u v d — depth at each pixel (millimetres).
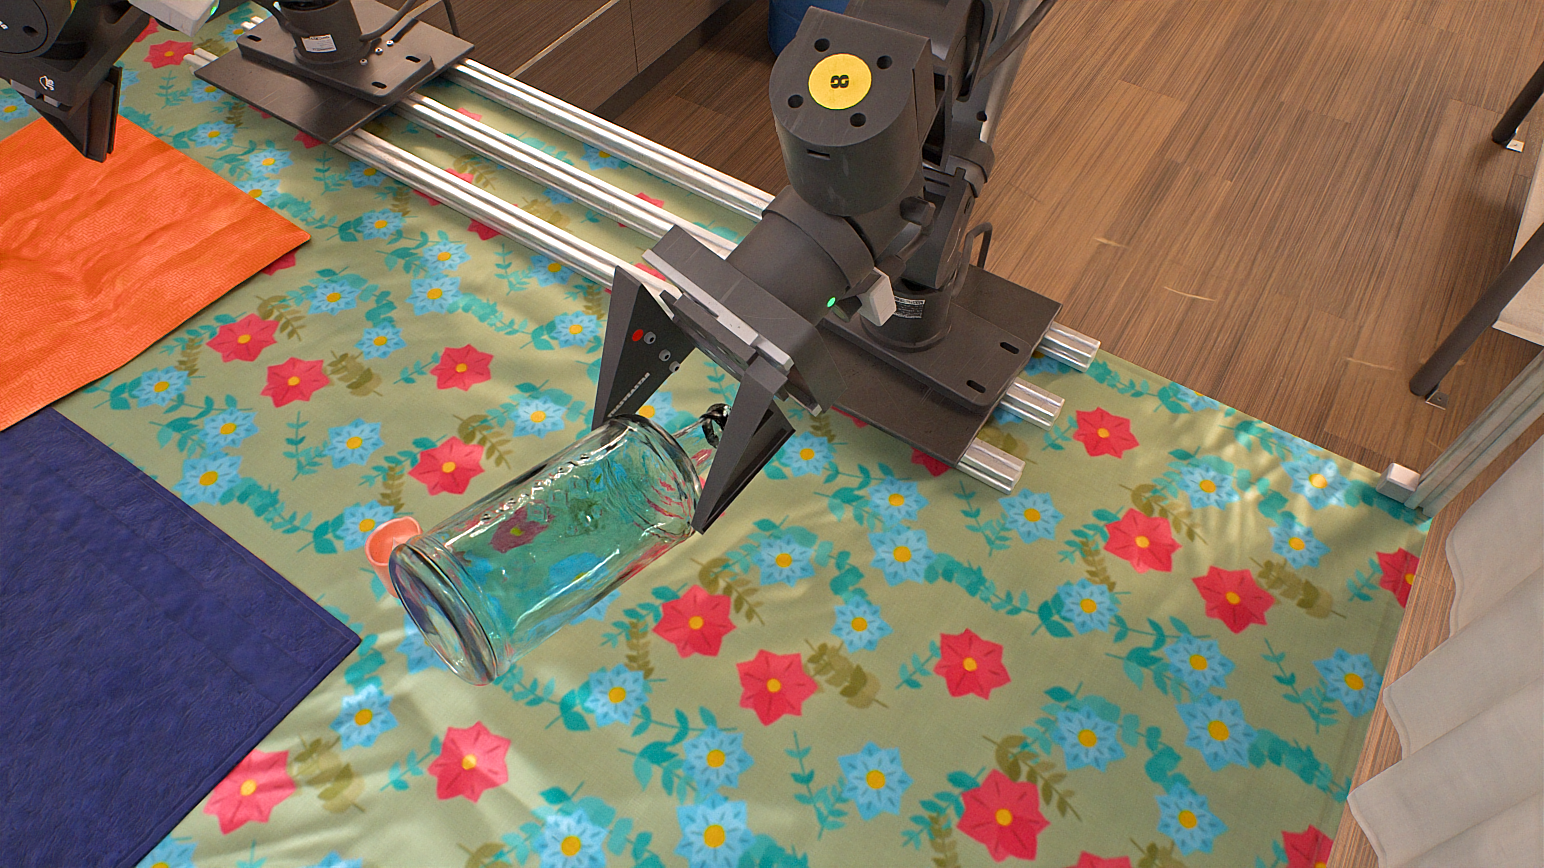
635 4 2186
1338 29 2638
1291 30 2633
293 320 797
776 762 591
